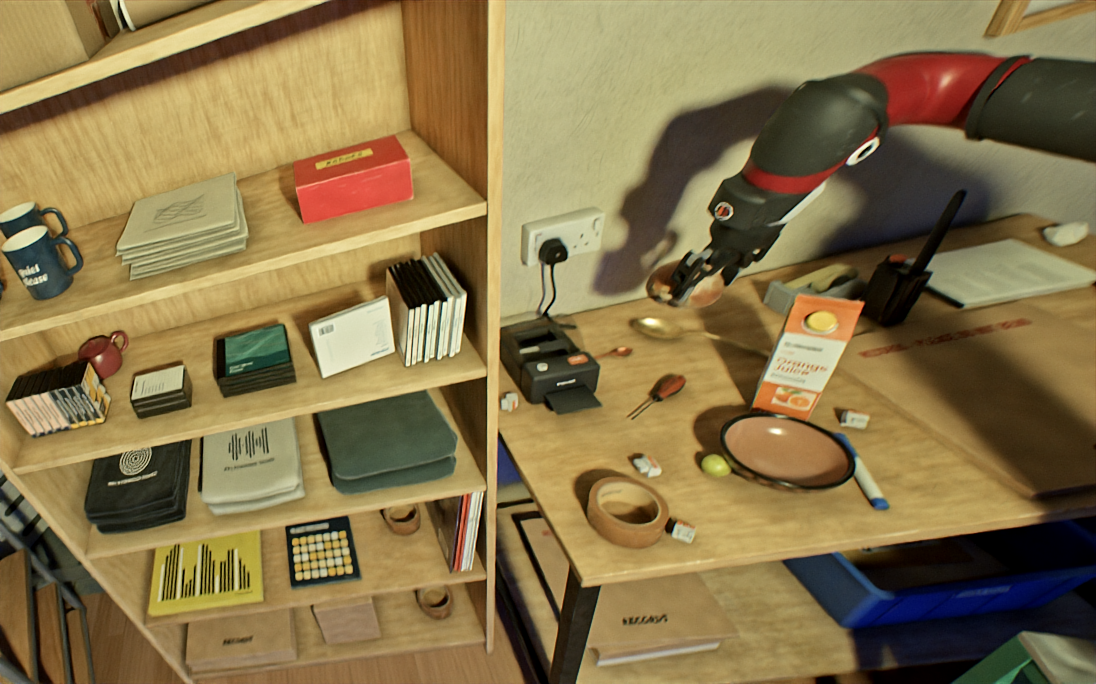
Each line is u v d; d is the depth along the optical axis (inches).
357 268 45.04
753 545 30.15
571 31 35.27
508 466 62.61
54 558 88.08
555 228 42.20
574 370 39.42
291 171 38.28
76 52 24.02
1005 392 31.98
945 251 41.68
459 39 25.53
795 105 25.08
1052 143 21.99
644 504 33.02
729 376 38.78
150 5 28.80
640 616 48.20
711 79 37.08
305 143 38.66
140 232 32.16
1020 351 33.58
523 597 55.49
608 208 42.91
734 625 48.63
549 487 36.28
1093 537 40.26
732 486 32.90
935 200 42.55
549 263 42.79
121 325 48.63
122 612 76.90
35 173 39.97
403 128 38.03
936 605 42.99
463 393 41.43
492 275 29.53
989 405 31.69
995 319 35.67
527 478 37.26
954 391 32.88
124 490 46.94
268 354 38.26
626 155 40.30
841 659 44.80
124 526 46.69
